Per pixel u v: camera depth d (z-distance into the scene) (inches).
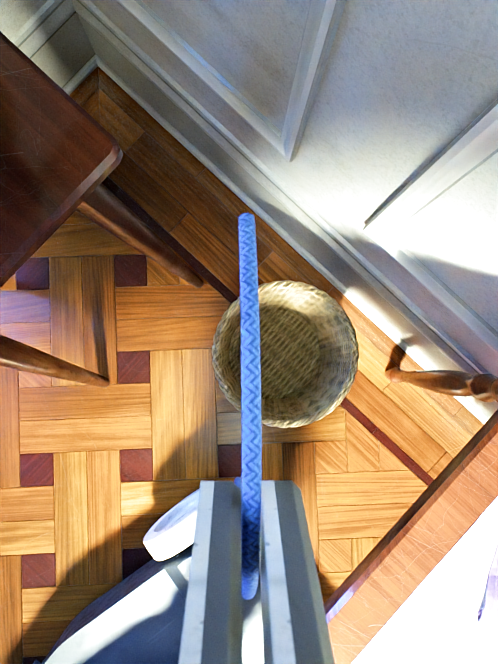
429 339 42.06
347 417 48.95
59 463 48.08
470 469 22.22
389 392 49.14
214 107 38.94
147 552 48.02
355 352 38.20
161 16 33.08
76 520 47.95
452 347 41.12
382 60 20.70
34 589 47.64
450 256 29.77
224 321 38.00
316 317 44.99
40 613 47.58
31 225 17.37
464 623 21.95
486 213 23.76
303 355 48.67
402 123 23.03
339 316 38.54
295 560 3.66
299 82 25.93
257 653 40.57
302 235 45.60
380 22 19.14
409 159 24.90
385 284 41.00
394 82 21.22
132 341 48.66
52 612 47.61
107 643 41.14
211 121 40.94
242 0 24.75
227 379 41.55
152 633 41.26
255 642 40.60
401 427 49.05
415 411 49.14
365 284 43.34
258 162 40.86
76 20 43.61
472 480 22.21
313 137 30.62
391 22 18.73
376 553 22.45
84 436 48.23
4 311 48.44
